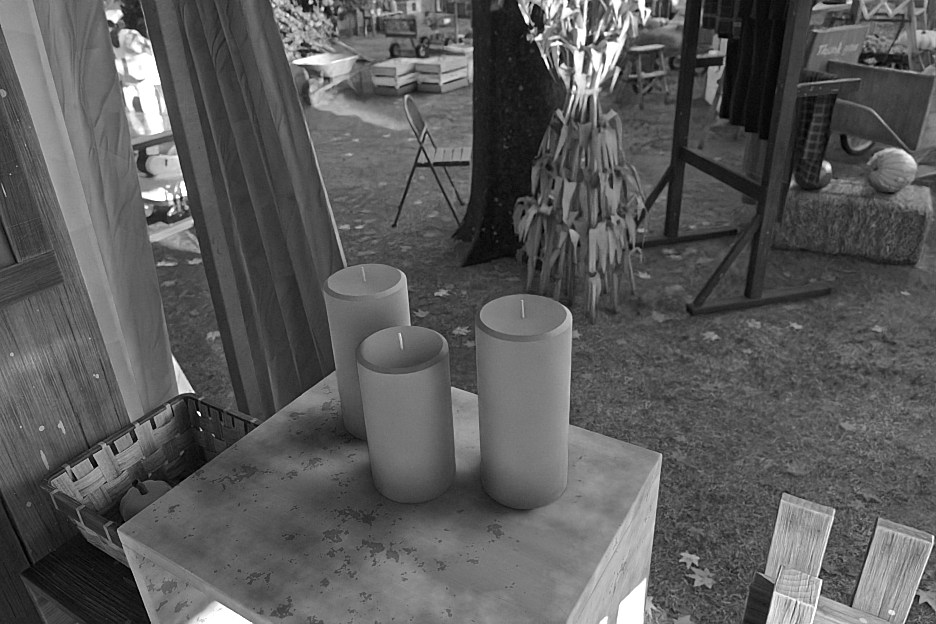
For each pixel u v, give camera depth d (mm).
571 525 546
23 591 880
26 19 905
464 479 598
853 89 3275
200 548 542
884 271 3995
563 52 3329
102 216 1122
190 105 1024
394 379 517
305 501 583
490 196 4301
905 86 4843
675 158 4223
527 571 509
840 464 2592
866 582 895
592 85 3340
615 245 3478
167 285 4257
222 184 1201
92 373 897
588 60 3297
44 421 856
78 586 793
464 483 594
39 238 790
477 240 4353
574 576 503
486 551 527
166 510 581
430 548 532
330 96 9304
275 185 1125
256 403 1271
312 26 9067
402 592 497
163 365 1275
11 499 842
